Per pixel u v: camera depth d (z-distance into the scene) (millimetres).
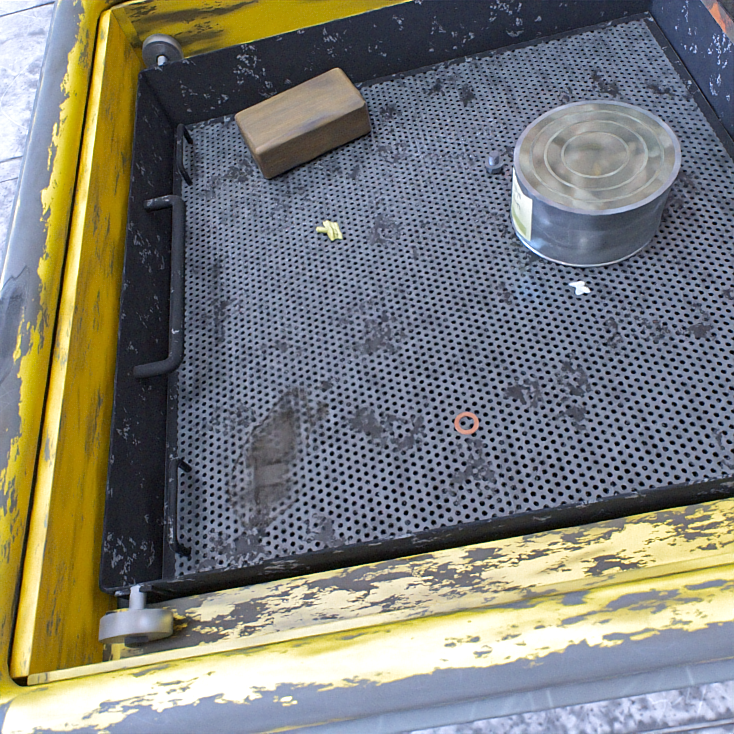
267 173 739
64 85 627
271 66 778
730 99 653
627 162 566
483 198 680
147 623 419
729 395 527
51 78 628
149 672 341
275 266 684
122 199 662
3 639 380
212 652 366
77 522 461
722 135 664
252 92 806
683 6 706
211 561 535
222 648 366
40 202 542
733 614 299
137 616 419
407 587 442
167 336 669
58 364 492
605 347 568
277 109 736
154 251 683
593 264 608
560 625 310
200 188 766
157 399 611
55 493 443
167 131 813
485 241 651
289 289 665
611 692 325
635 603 311
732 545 419
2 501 410
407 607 435
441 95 772
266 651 336
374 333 619
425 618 336
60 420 467
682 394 534
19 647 388
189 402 618
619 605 312
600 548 432
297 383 607
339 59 783
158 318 655
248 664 330
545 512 423
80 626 439
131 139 721
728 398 526
